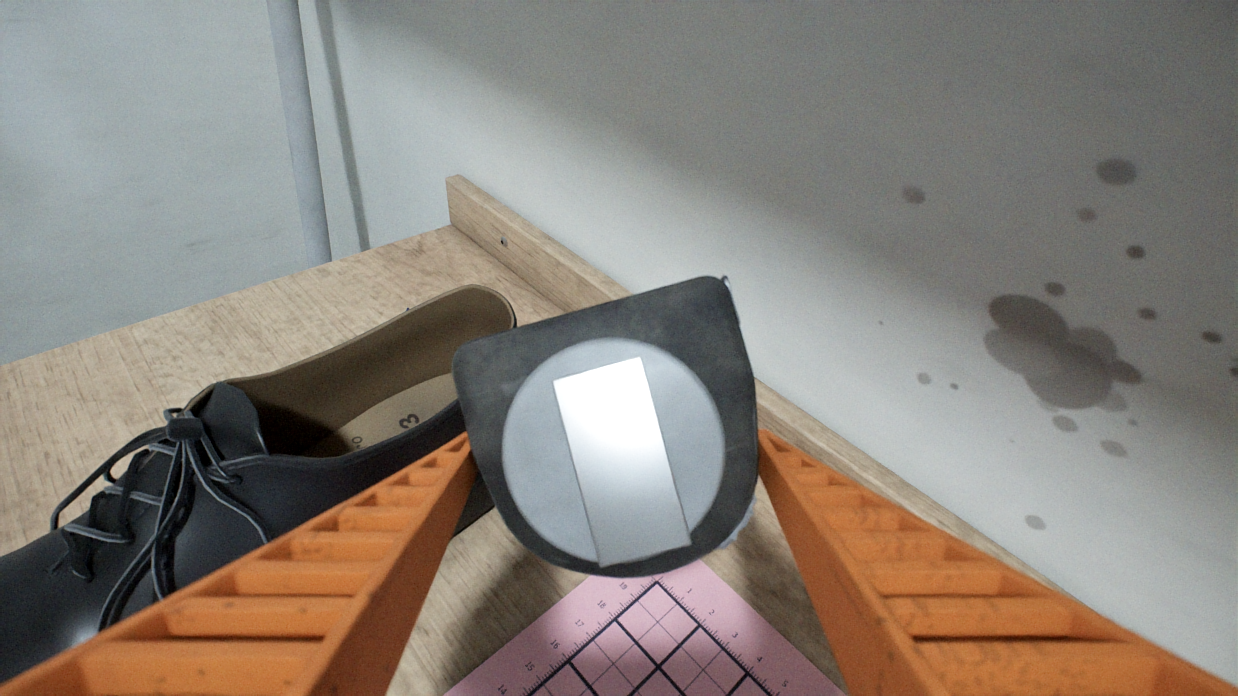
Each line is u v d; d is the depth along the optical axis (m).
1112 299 0.191
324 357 0.255
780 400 0.305
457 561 0.267
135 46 0.563
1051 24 0.175
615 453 0.138
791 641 0.253
